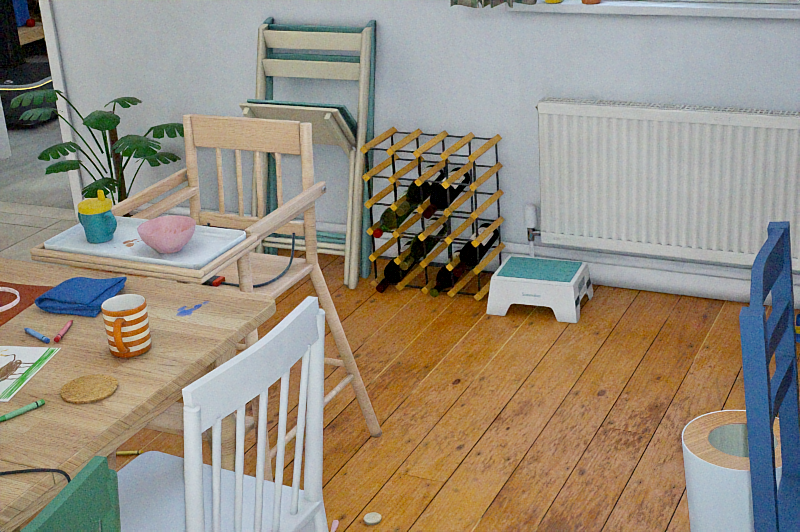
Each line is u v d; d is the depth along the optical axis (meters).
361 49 4.269
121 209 3.031
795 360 2.220
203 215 3.259
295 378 3.798
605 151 4.017
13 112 6.684
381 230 4.264
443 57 4.248
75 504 1.626
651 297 4.181
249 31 4.549
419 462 3.299
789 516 2.186
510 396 3.604
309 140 3.054
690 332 3.916
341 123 4.227
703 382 3.607
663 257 4.171
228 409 1.942
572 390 3.613
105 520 1.726
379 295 4.344
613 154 4.008
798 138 3.730
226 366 1.932
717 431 2.807
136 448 3.463
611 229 4.117
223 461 2.540
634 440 3.333
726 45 3.814
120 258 2.716
